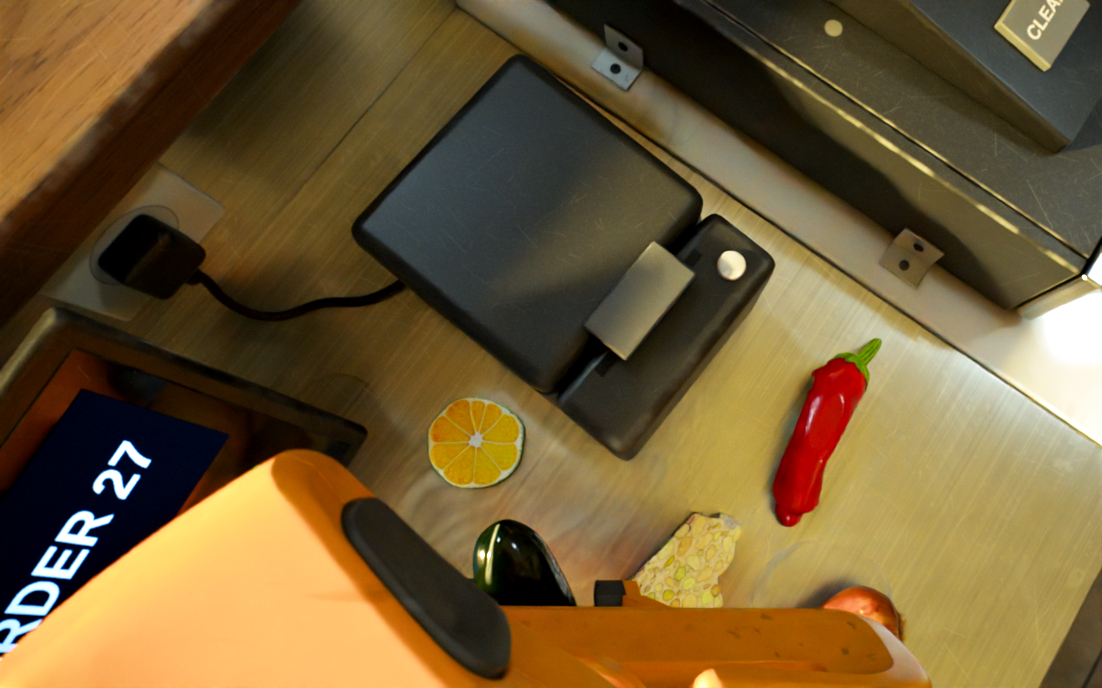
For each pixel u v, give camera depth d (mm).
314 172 545
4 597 317
